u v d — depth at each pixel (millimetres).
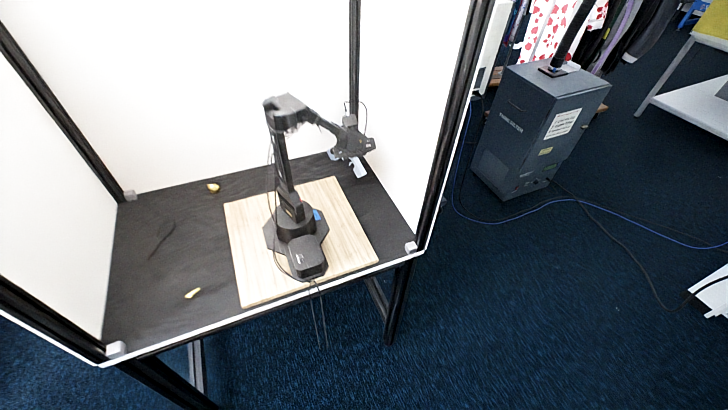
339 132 910
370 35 1004
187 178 1218
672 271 2009
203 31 921
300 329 1698
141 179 1150
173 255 1008
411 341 1672
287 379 1535
